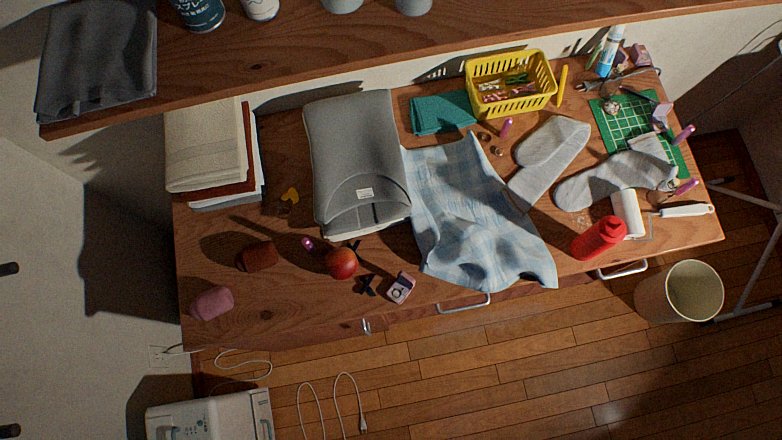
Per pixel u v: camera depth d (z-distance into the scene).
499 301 1.668
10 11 0.663
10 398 0.844
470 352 1.709
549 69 1.009
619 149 1.043
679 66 1.263
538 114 1.079
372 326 1.375
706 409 1.605
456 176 1.042
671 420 1.603
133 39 0.650
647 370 1.656
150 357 1.404
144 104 0.628
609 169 1.024
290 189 1.054
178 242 1.035
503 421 1.636
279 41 0.645
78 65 0.642
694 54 1.211
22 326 0.920
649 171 0.995
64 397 0.999
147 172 1.263
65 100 0.629
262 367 1.729
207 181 0.901
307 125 1.000
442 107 1.075
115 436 1.151
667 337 1.684
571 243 0.983
